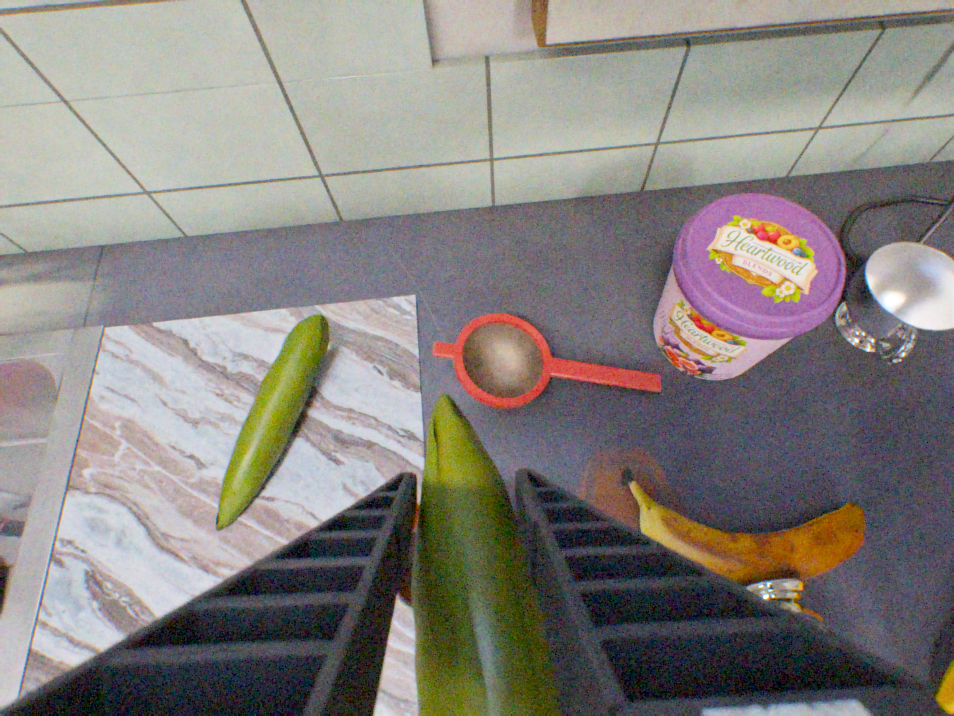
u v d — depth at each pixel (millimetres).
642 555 98
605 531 111
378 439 411
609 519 114
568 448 408
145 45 334
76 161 407
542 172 476
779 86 421
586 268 479
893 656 347
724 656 73
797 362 437
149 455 407
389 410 421
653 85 406
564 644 84
